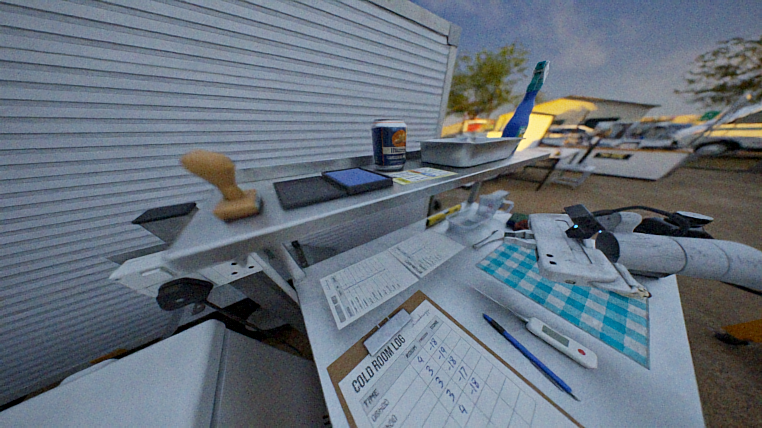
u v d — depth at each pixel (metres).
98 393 0.232
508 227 0.605
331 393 0.228
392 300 0.352
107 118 0.354
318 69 0.506
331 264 0.452
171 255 0.104
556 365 0.250
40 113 0.312
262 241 0.132
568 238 0.279
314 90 0.528
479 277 0.402
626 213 0.233
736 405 0.628
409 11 0.556
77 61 0.306
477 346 0.271
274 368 0.429
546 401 0.215
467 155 0.305
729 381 0.687
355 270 0.430
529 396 0.219
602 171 3.620
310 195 0.193
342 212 0.163
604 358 0.256
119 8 0.303
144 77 0.353
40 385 0.530
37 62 0.288
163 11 0.327
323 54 0.495
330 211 0.158
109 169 0.389
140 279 0.220
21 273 0.398
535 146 3.702
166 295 0.223
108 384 0.241
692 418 0.202
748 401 0.637
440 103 0.848
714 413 0.612
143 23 0.322
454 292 0.366
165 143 0.415
